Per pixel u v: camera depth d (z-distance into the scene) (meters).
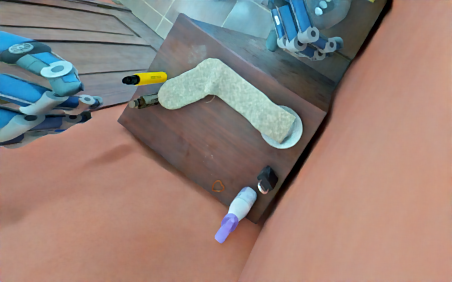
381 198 0.128
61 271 0.364
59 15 0.968
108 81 0.762
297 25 0.438
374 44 0.730
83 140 0.532
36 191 0.424
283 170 0.591
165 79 0.617
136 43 1.167
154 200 0.496
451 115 0.117
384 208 0.118
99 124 0.591
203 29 0.653
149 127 0.602
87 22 1.042
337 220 0.165
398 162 0.139
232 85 0.617
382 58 0.441
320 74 1.398
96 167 0.494
